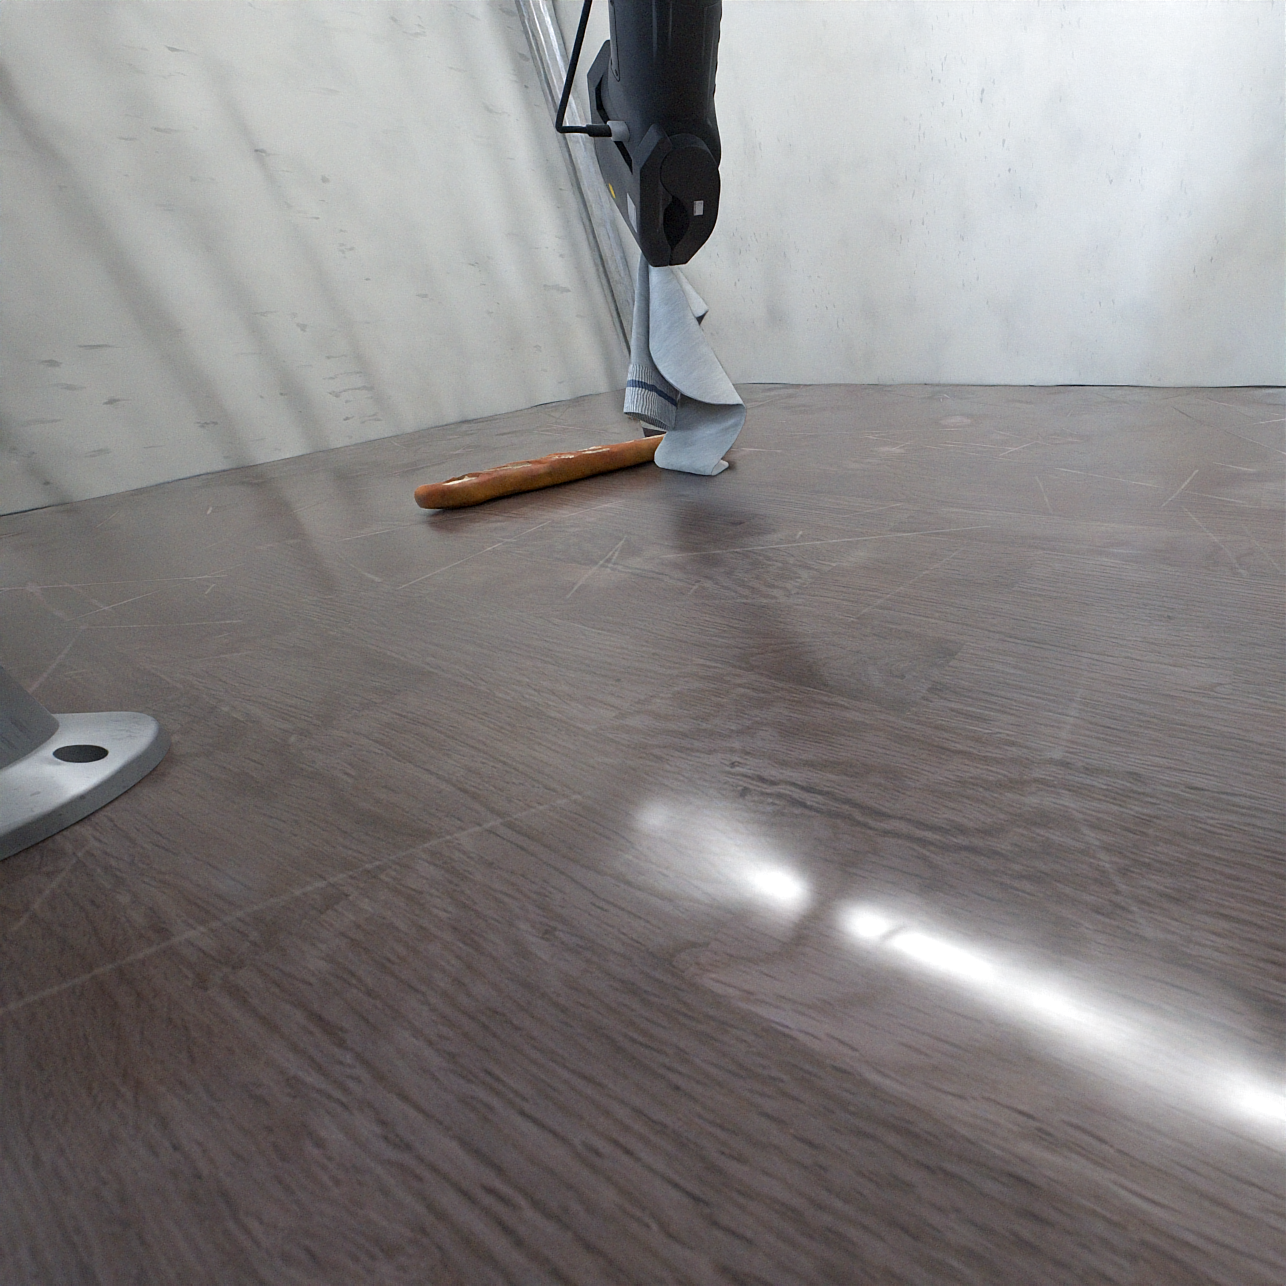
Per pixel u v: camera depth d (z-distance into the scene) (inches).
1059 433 26.36
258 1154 5.31
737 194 40.59
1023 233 34.00
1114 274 33.15
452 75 36.99
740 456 26.57
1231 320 31.60
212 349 30.34
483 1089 5.64
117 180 27.16
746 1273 4.47
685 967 6.53
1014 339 36.97
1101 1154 4.93
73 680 12.98
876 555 15.99
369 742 10.38
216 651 13.71
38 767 9.14
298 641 13.87
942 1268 4.42
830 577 14.98
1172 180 29.87
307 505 24.24
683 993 6.29
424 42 35.74
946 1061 5.58
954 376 40.01
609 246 45.22
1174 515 17.06
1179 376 33.71
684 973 6.47
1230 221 29.62
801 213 39.13
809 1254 4.53
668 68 15.40
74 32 25.75
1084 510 17.88
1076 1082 5.37
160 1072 5.96
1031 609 12.89
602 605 14.46
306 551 19.33
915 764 9.02
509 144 40.39
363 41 33.30
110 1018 6.46
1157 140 29.52
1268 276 30.34
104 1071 6.00
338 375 34.82
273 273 31.83
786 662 11.71
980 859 7.48
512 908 7.32
